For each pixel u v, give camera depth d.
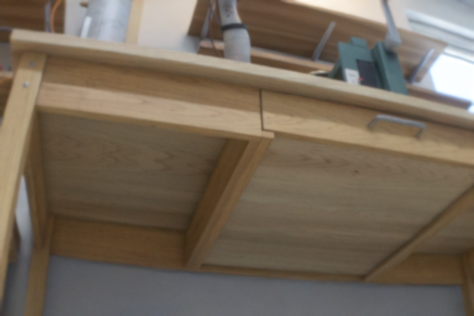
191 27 1.888
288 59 1.605
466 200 1.098
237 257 1.353
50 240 1.290
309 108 0.941
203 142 1.075
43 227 1.261
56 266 1.341
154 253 1.373
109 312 1.319
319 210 1.142
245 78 0.914
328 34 1.924
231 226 1.197
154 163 1.137
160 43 1.864
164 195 1.256
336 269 1.451
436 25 2.541
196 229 1.277
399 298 1.582
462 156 0.997
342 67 1.125
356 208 1.139
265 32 1.918
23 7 1.550
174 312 1.370
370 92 0.966
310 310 1.482
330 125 0.934
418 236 1.259
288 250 1.323
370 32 1.917
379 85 1.125
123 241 1.365
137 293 1.369
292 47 1.987
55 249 1.297
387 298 1.571
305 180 1.032
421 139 0.985
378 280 1.518
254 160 0.942
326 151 0.947
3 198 0.685
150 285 1.392
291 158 0.965
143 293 1.374
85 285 1.338
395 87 1.079
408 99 0.989
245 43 1.380
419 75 2.121
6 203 0.683
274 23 1.880
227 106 0.893
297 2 1.809
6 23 1.601
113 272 1.381
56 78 0.826
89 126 1.017
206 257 1.350
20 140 0.740
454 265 1.626
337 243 1.296
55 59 0.845
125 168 1.151
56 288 1.309
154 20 1.919
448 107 1.015
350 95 0.956
